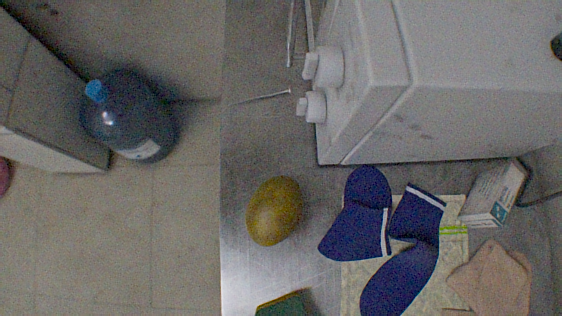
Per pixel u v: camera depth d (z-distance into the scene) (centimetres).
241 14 52.7
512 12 21.6
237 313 39.5
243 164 45.3
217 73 114.1
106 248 118.0
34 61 78.2
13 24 67.8
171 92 127.4
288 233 37.6
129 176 126.7
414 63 19.9
